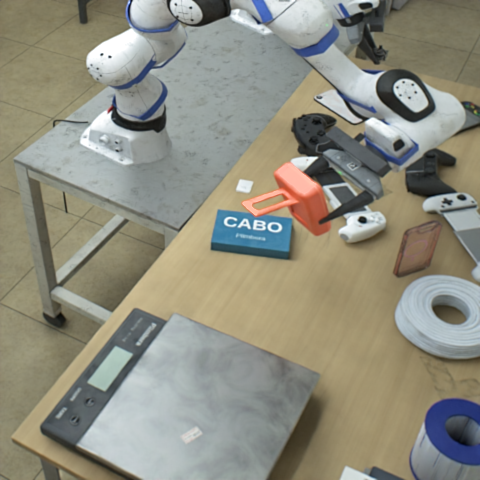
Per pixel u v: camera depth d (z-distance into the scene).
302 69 2.221
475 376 1.302
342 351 1.353
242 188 1.716
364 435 1.217
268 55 2.290
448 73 3.479
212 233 1.571
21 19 4.007
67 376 1.324
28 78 3.530
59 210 2.784
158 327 1.363
